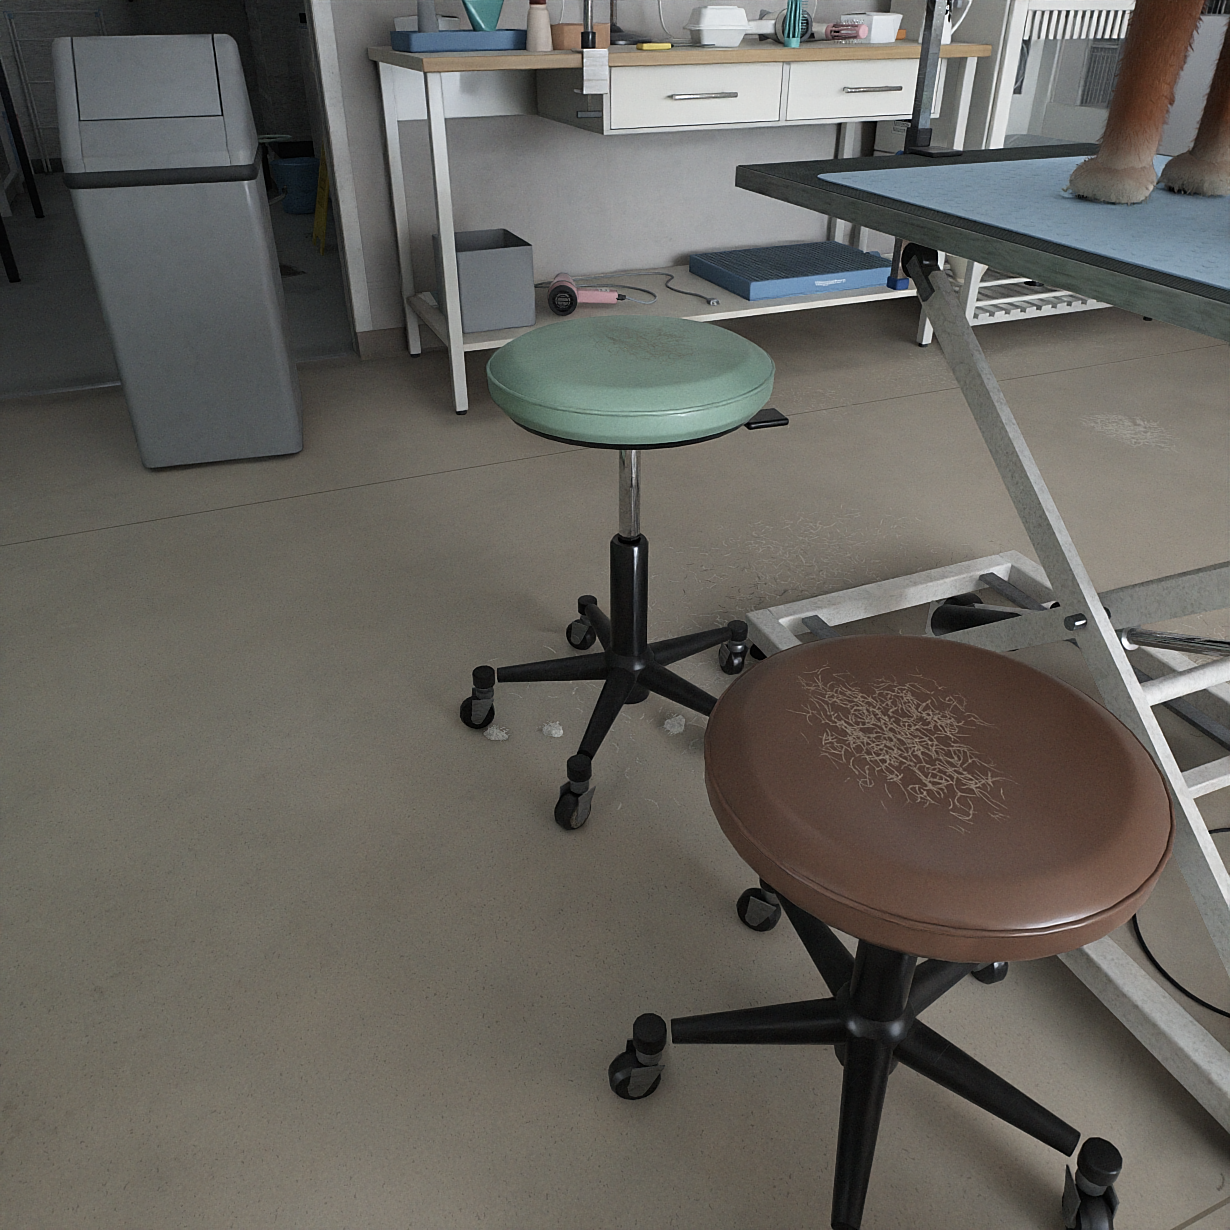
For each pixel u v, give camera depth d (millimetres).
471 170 2784
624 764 1382
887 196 1086
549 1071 989
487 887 1193
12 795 1332
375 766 1381
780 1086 974
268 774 1367
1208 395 2636
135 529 1996
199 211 1986
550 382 1067
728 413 1067
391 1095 967
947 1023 1032
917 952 626
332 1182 896
